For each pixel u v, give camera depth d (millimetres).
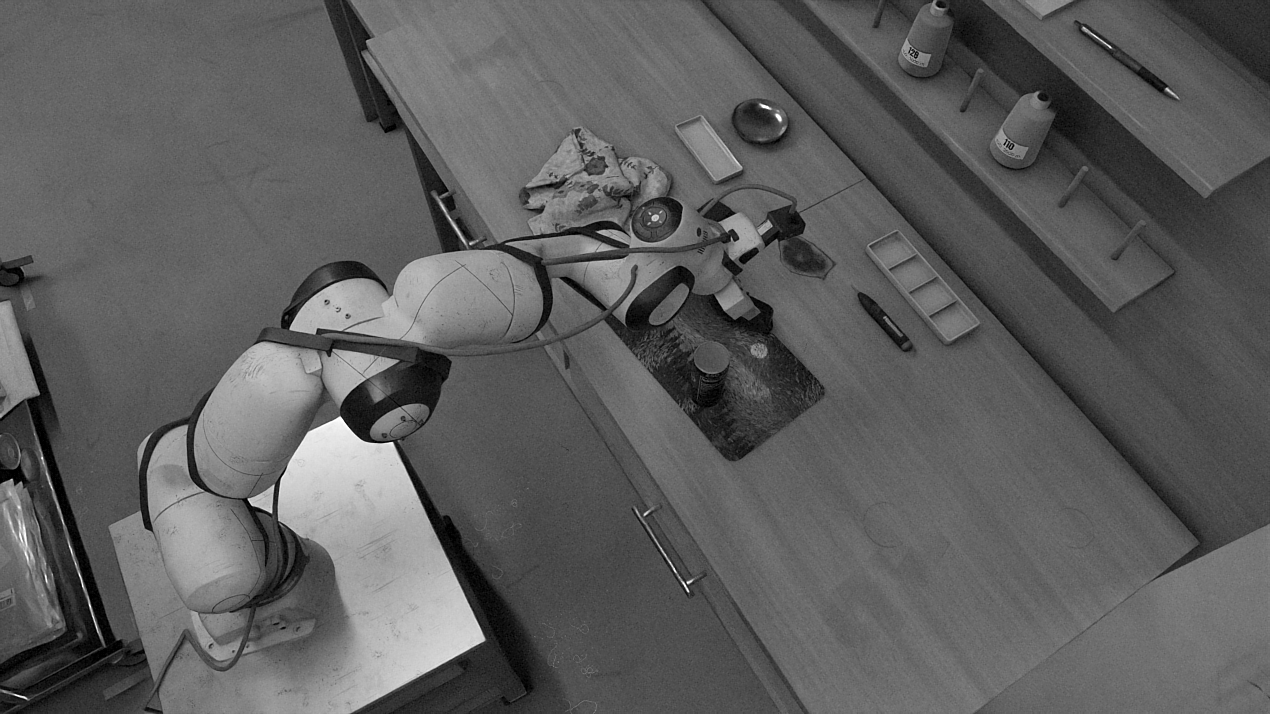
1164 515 1320
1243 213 1007
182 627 1358
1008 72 1218
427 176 2107
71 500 2160
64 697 1947
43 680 1854
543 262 1035
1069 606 1257
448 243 2350
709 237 1190
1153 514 1321
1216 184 864
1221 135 894
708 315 1476
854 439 1376
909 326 1470
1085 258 1136
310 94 2779
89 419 2261
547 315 1053
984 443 1374
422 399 945
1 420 2127
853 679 1212
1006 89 1236
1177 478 1297
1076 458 1362
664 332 1460
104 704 1941
